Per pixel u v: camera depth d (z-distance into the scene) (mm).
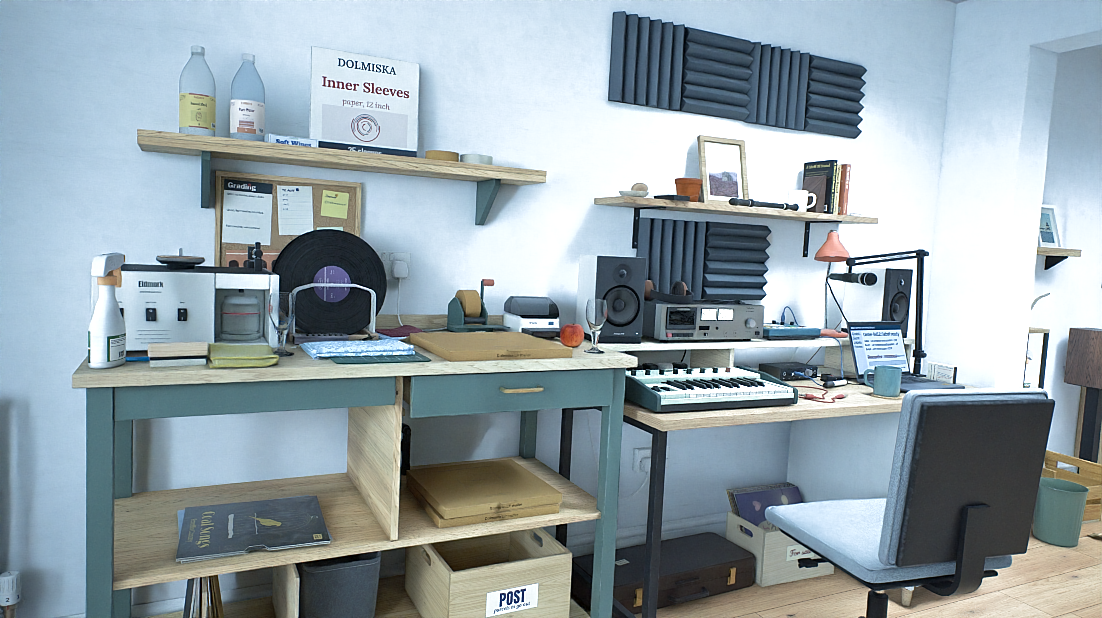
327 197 2139
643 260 2307
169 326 1605
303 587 1867
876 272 2872
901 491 1682
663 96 2607
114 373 1394
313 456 2202
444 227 2318
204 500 1919
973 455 1695
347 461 2185
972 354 3207
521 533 2277
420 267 2295
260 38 2030
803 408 2156
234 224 2035
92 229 1896
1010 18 3076
